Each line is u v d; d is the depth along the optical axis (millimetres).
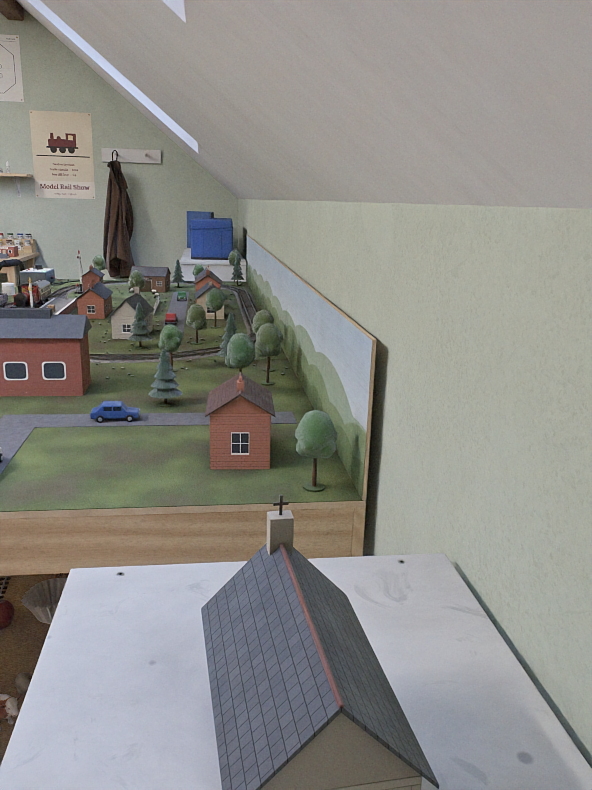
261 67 794
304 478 1052
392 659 518
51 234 4720
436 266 732
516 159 462
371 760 320
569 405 467
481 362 615
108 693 474
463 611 582
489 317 597
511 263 554
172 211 4782
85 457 1111
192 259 3822
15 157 4554
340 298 1246
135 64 1932
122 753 424
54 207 4674
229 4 666
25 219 4671
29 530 928
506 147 457
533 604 522
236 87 1031
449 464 698
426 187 701
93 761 417
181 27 951
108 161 4619
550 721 460
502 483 574
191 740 435
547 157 422
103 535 945
